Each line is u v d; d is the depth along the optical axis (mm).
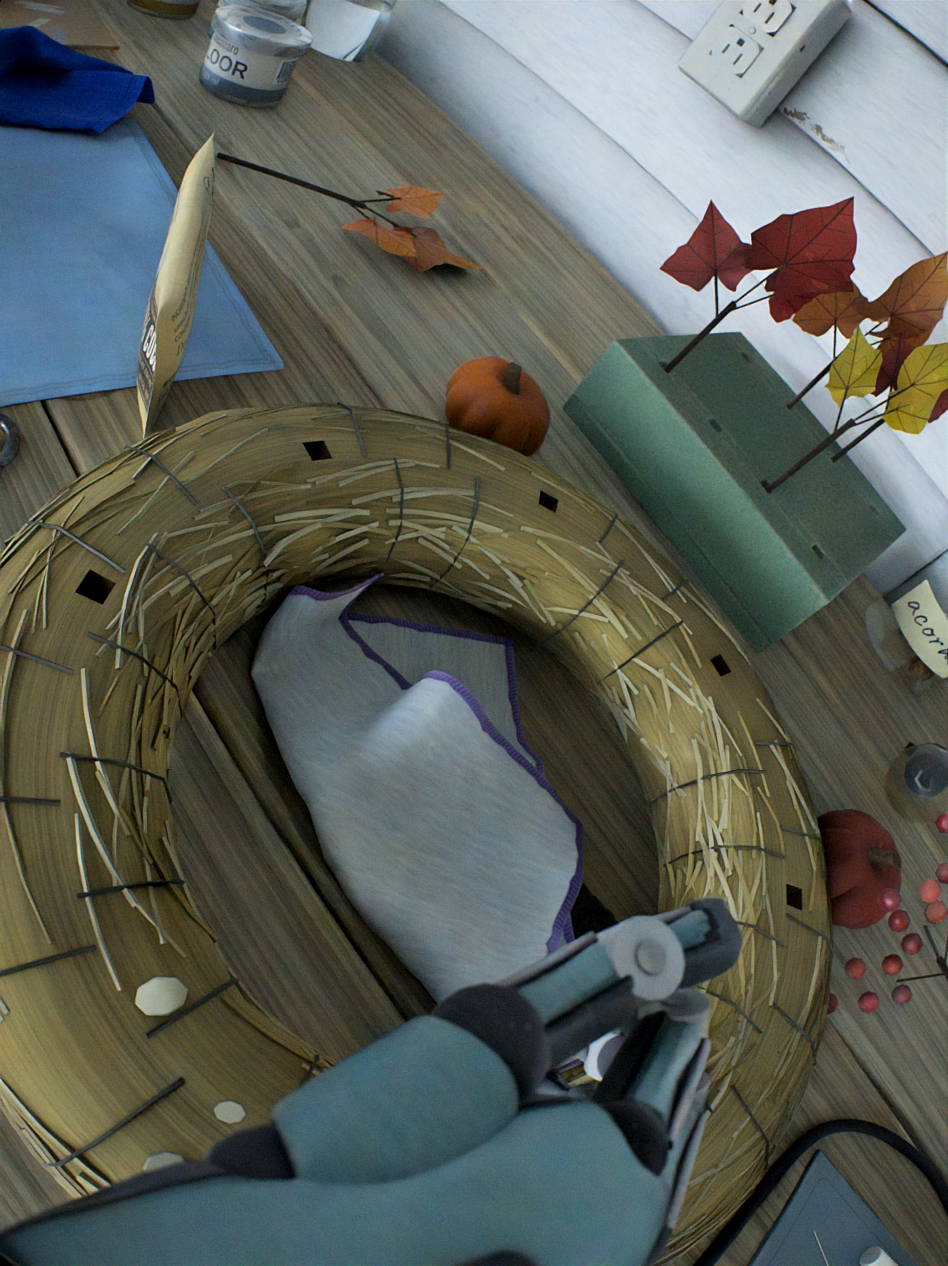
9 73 370
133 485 218
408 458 282
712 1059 210
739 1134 200
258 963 214
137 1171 131
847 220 308
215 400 320
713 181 539
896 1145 277
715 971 98
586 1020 84
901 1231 258
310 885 235
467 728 262
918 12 381
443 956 225
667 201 579
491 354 441
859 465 549
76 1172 129
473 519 286
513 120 638
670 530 423
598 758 319
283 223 416
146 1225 51
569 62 574
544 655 335
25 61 370
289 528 244
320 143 494
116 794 173
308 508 249
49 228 323
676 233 583
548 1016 83
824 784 385
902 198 449
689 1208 180
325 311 389
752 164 517
